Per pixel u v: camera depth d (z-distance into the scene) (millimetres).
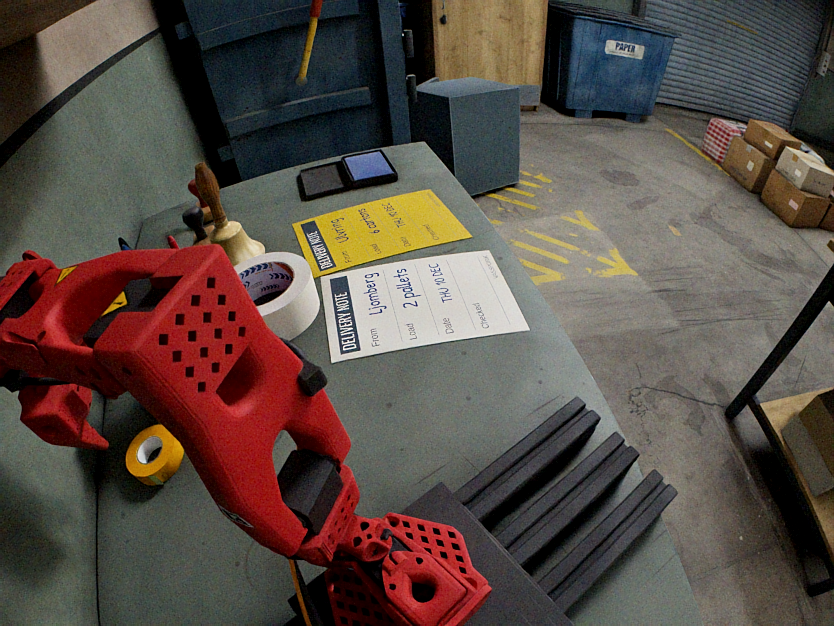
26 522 307
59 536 351
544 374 437
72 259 415
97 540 408
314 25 760
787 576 1244
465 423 421
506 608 323
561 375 435
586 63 2054
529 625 317
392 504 397
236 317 140
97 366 127
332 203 582
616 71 2099
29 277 160
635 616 346
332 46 894
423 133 1802
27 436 324
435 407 430
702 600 1254
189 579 386
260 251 537
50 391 231
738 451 1427
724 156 2216
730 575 1271
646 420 1495
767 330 1643
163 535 403
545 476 397
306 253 534
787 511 1327
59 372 143
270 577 381
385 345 461
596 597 355
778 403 1279
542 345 451
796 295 1742
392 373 448
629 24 1662
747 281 1773
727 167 2227
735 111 2763
